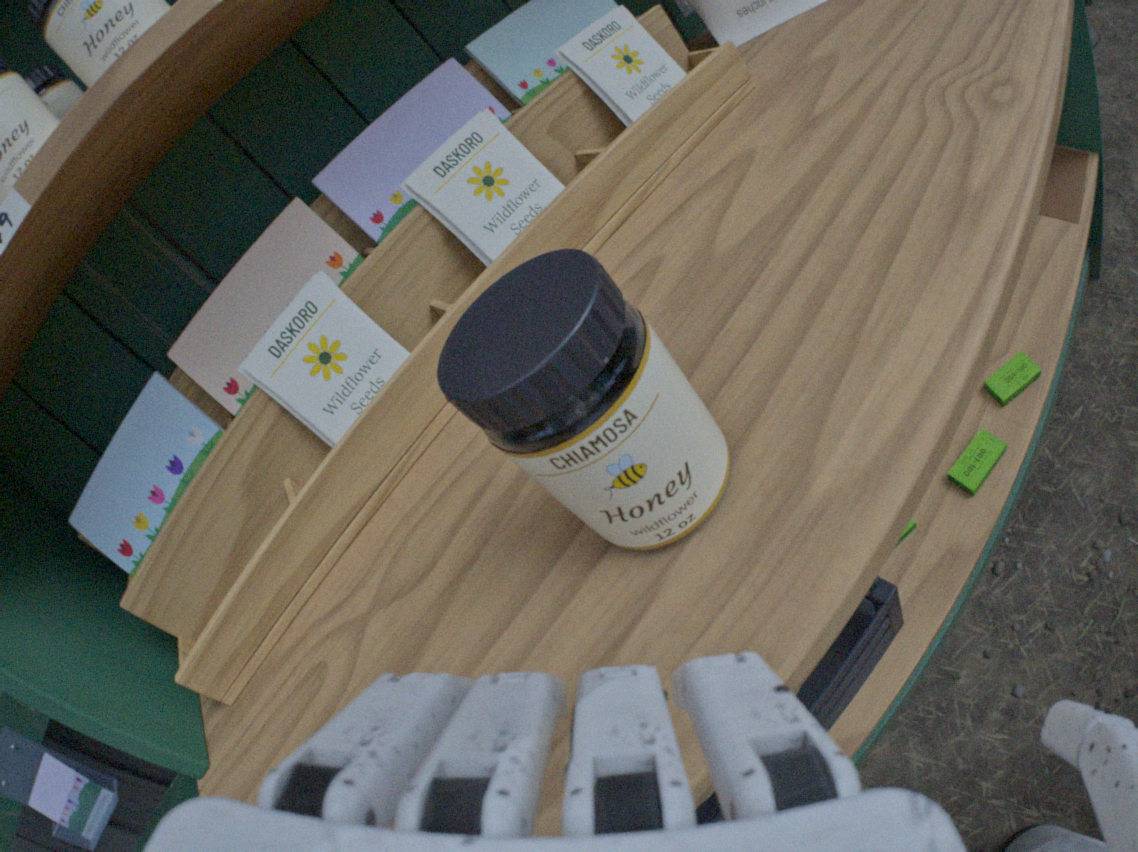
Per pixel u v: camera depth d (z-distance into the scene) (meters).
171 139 0.327
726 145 0.381
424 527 0.315
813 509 0.192
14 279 0.192
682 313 0.296
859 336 0.222
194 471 0.350
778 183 0.317
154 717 0.293
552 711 0.095
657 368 0.176
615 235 0.387
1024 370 0.582
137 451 0.327
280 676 0.313
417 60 0.450
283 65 0.383
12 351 0.271
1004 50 0.265
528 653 0.225
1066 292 0.598
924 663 0.683
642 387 0.170
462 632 0.252
